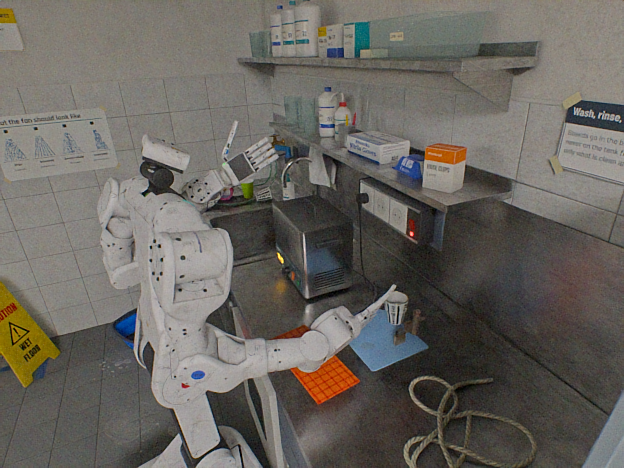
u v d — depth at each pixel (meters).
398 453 0.912
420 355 1.195
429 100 1.265
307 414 1.018
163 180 0.883
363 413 1.014
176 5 2.318
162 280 0.740
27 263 2.513
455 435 0.948
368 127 1.641
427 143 1.316
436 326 1.314
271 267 1.713
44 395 2.281
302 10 1.638
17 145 2.263
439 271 1.382
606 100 0.789
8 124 2.211
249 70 2.613
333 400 1.055
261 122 2.774
